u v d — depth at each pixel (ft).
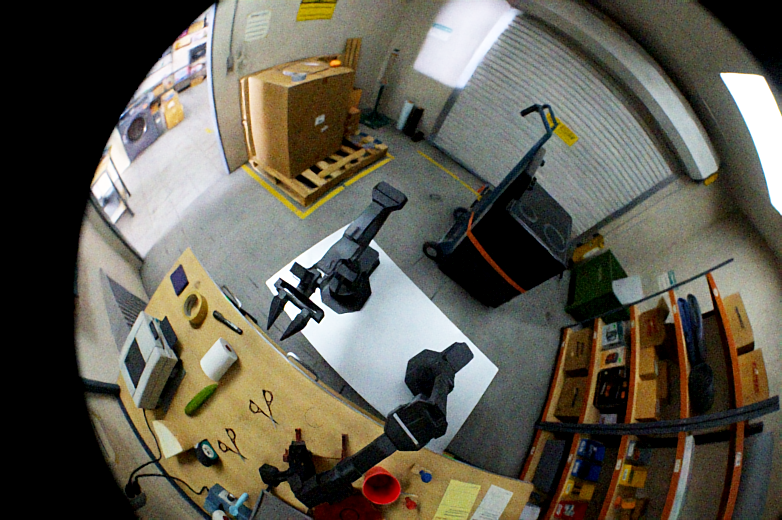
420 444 1.327
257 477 1.088
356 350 2.395
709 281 3.203
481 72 5.123
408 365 2.609
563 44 3.131
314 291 1.515
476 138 7.601
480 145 7.841
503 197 3.797
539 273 4.838
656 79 2.070
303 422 1.582
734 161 1.902
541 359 7.281
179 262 1.126
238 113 2.450
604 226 8.168
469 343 3.146
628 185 6.113
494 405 5.863
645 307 6.917
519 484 2.359
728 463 1.350
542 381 6.993
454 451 4.892
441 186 7.787
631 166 5.486
